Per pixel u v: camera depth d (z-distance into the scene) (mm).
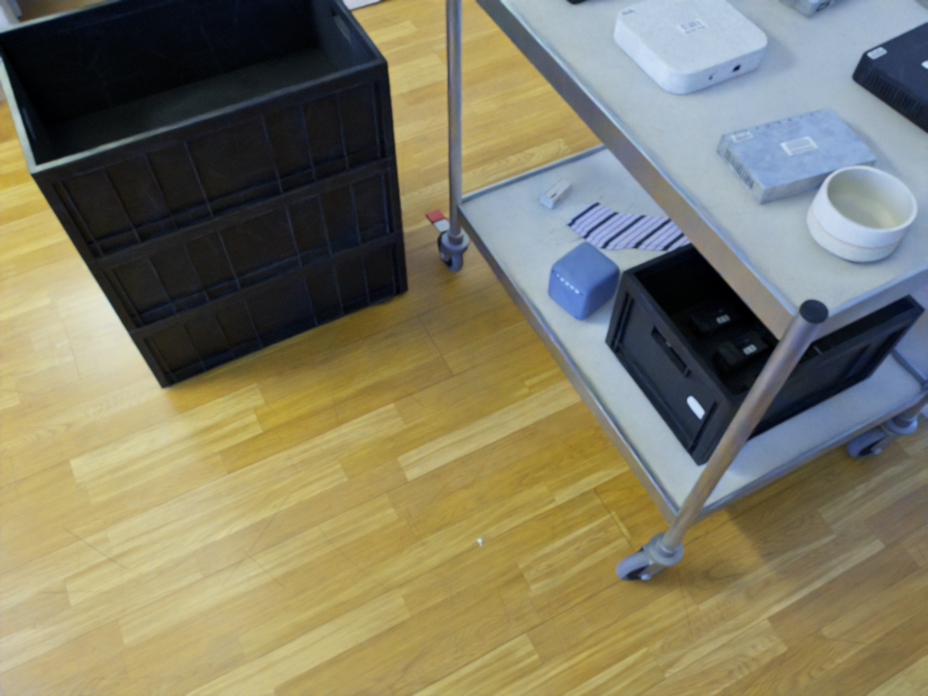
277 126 1360
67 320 1841
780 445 1405
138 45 1528
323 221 1580
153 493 1604
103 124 1570
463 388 1746
